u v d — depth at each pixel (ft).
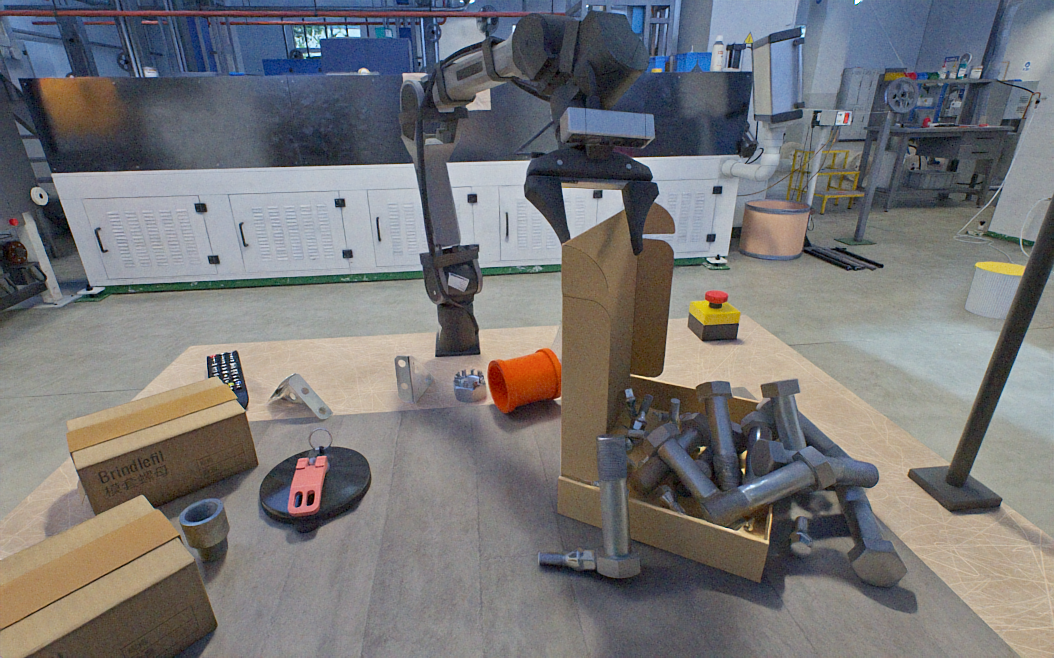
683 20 14.432
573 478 1.947
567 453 1.766
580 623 1.472
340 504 1.865
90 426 1.938
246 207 11.003
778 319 9.647
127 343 9.066
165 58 40.098
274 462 2.155
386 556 1.699
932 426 6.460
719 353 3.038
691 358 2.985
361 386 2.741
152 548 1.398
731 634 1.435
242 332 9.437
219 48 23.909
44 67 24.150
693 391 2.352
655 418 2.404
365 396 2.647
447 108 2.620
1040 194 13.578
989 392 1.765
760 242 13.168
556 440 2.268
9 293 9.727
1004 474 5.625
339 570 1.651
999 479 5.553
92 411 7.049
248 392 2.700
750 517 1.828
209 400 2.098
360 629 1.464
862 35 45.502
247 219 11.099
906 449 2.189
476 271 2.981
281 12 15.884
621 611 1.505
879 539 1.599
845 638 1.420
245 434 2.059
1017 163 14.083
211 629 1.457
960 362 7.996
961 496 1.871
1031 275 1.610
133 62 16.258
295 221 11.217
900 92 12.867
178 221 10.951
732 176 11.678
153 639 1.338
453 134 2.800
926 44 45.921
